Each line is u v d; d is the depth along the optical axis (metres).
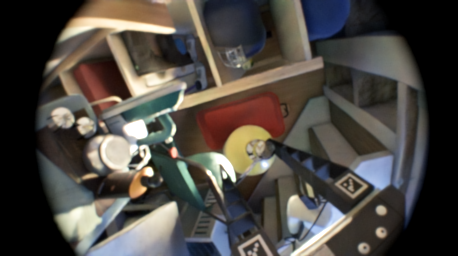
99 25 0.168
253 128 0.221
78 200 0.331
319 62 0.491
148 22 0.238
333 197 0.119
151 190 1.542
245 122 1.538
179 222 0.872
